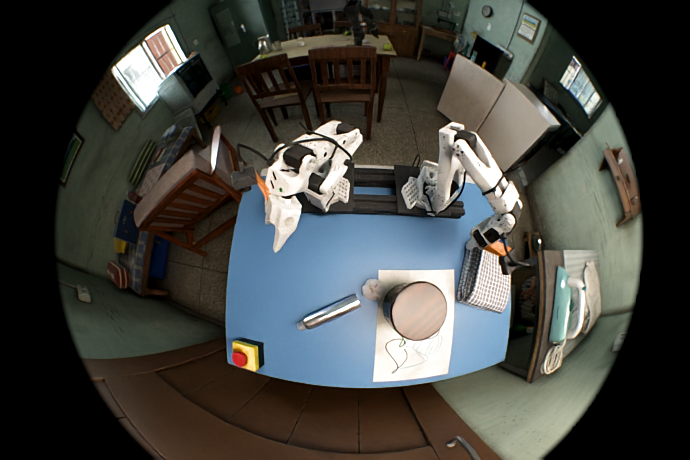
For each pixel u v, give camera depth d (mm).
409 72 1903
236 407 263
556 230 902
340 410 349
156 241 1099
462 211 437
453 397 385
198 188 749
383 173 475
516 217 202
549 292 341
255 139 1556
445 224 471
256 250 468
